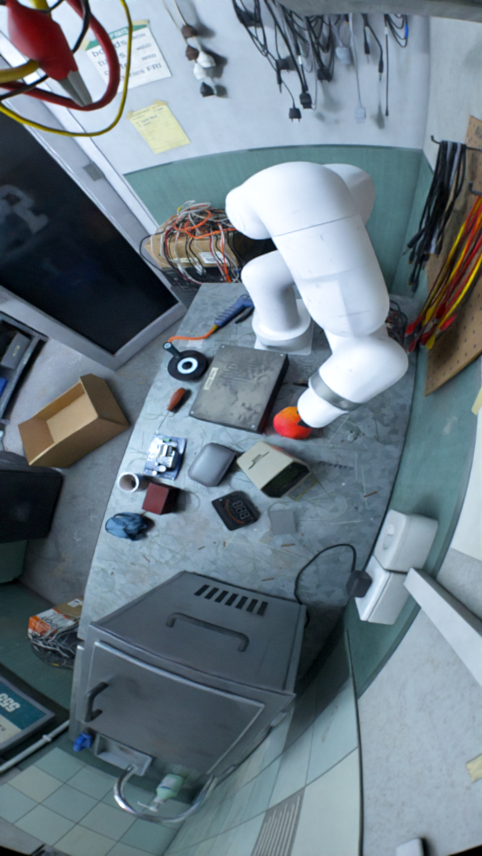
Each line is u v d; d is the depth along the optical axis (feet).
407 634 0.678
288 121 1.463
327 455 1.872
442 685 0.350
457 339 1.041
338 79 0.836
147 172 2.394
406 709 0.372
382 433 1.820
